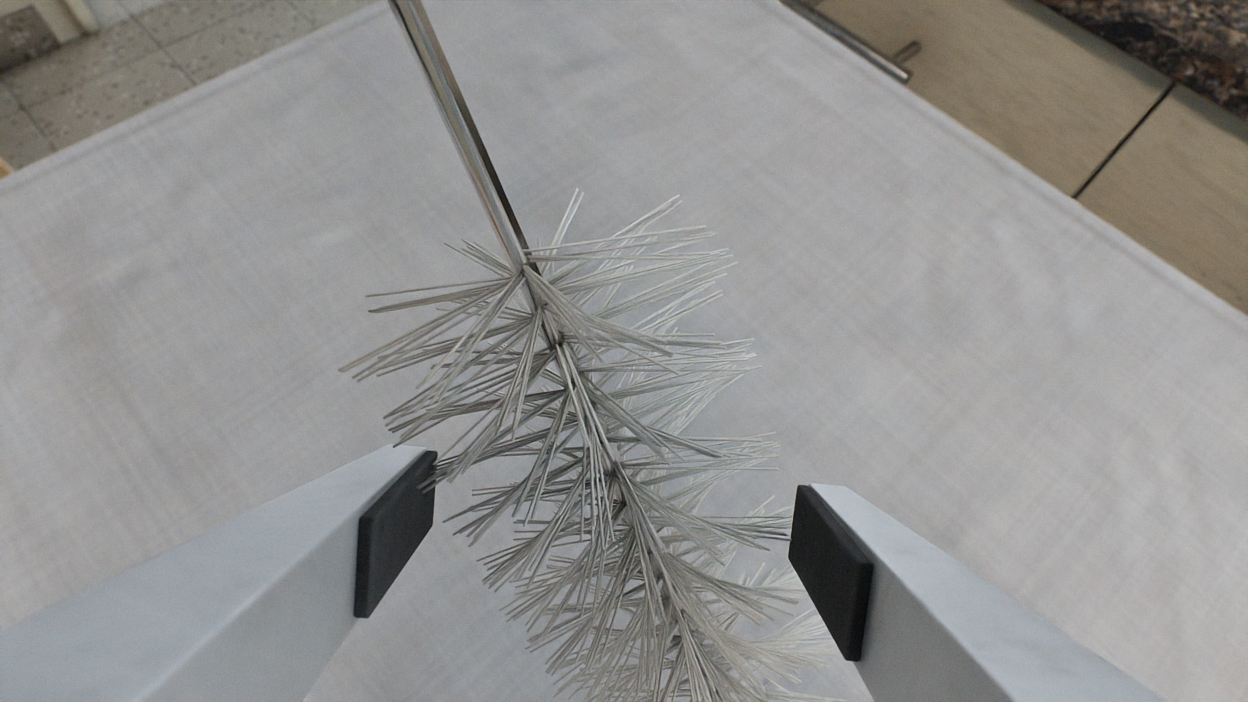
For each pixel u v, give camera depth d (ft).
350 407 1.063
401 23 0.276
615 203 1.275
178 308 1.129
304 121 1.332
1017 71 1.884
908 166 1.353
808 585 0.365
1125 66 1.691
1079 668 0.217
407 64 1.418
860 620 0.303
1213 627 0.972
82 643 0.179
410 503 0.350
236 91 1.360
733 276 1.211
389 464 0.360
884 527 0.336
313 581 0.254
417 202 1.254
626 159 1.326
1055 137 1.911
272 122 1.326
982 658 0.217
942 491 1.046
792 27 1.530
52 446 1.013
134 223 1.203
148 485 0.993
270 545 0.248
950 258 1.253
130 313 1.121
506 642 0.919
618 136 1.353
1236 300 1.813
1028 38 1.815
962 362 1.153
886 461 1.065
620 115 1.379
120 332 1.104
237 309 1.133
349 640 0.911
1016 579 0.990
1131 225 1.899
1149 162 1.775
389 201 1.252
